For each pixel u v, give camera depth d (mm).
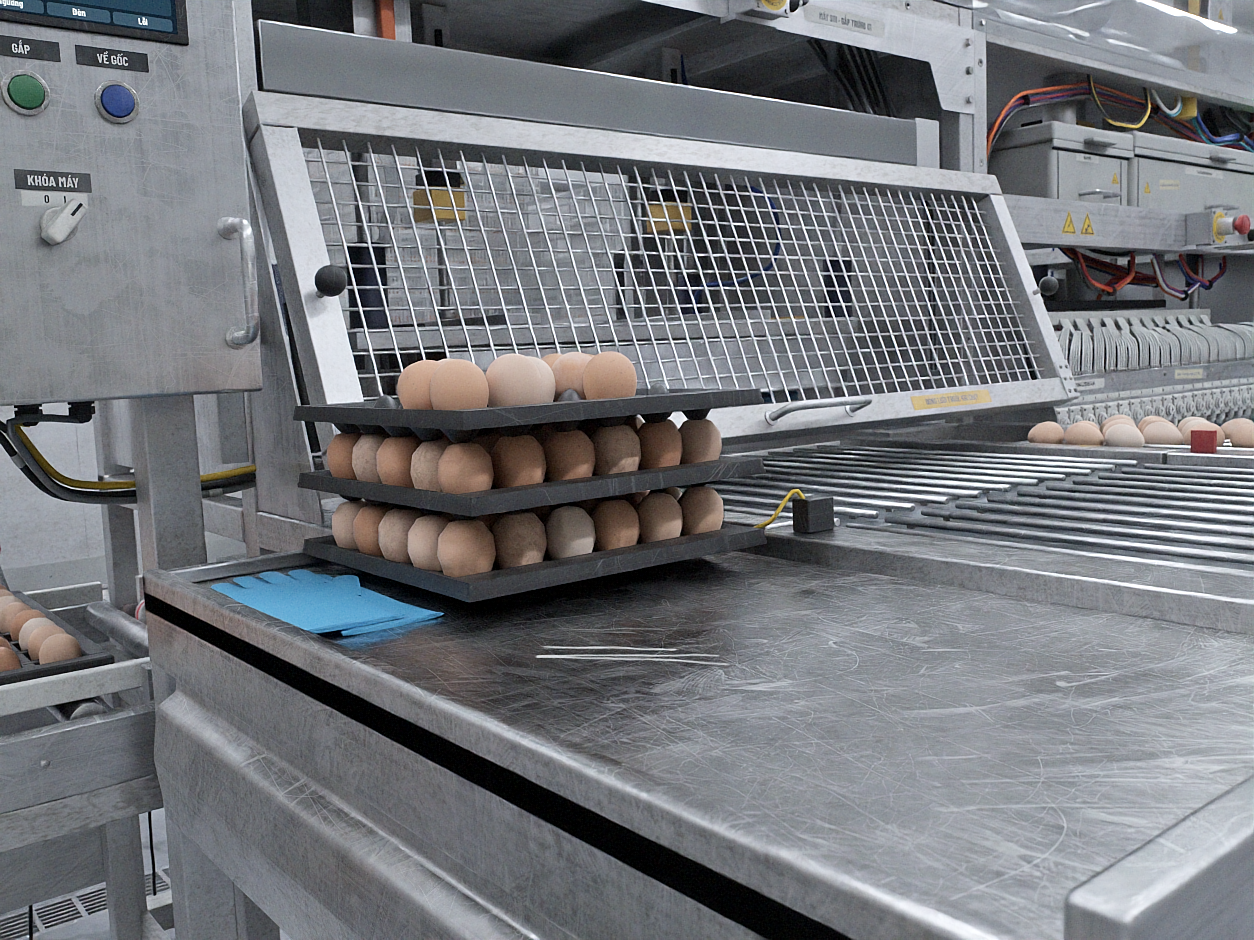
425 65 1331
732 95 1649
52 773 1122
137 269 962
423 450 860
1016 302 1934
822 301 2334
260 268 1162
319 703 674
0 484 5370
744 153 1595
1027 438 1944
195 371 997
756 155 1610
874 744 514
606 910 457
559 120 1457
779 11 1617
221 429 1167
